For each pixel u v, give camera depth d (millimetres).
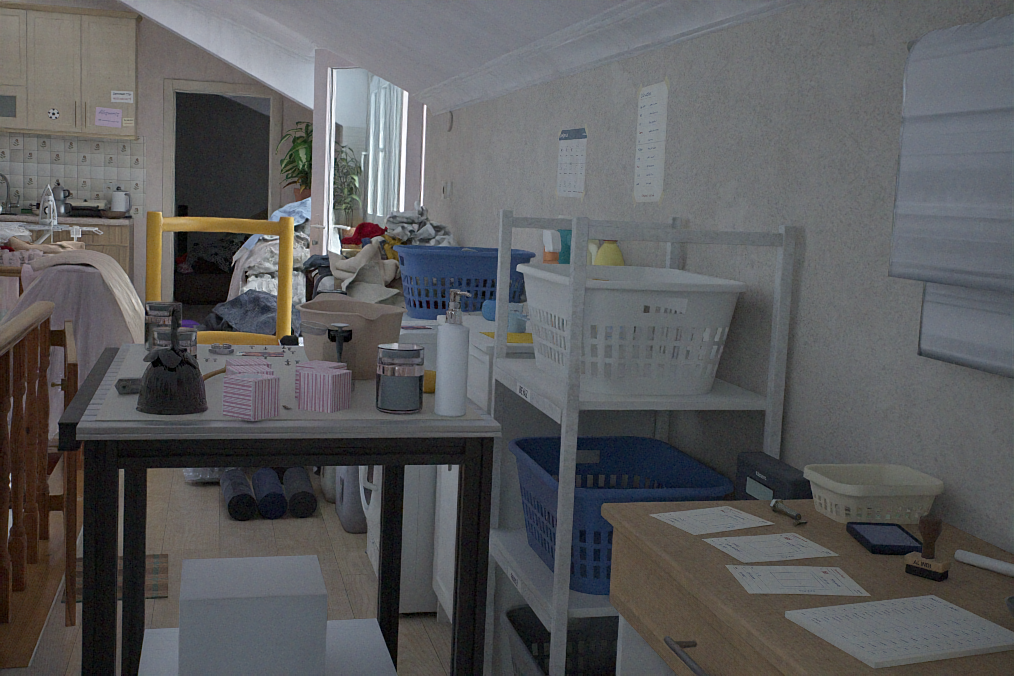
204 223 6559
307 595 2332
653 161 2996
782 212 2313
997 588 1458
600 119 3418
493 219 4707
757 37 2435
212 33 8424
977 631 1284
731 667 1360
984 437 1701
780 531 1663
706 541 1593
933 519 1475
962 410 1751
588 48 3410
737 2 2468
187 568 2456
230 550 4038
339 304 2368
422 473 3424
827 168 2147
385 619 2773
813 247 2191
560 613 2202
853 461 2043
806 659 1198
